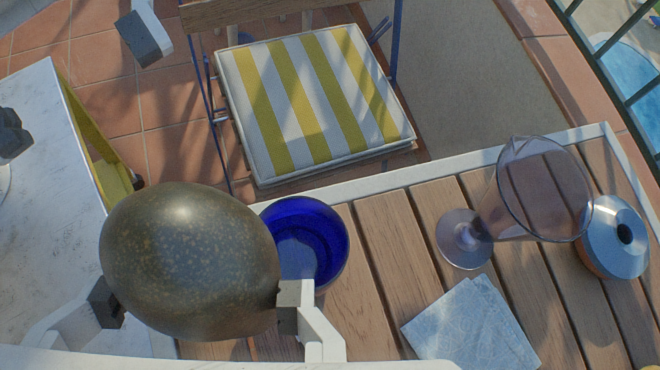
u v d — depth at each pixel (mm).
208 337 140
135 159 1185
